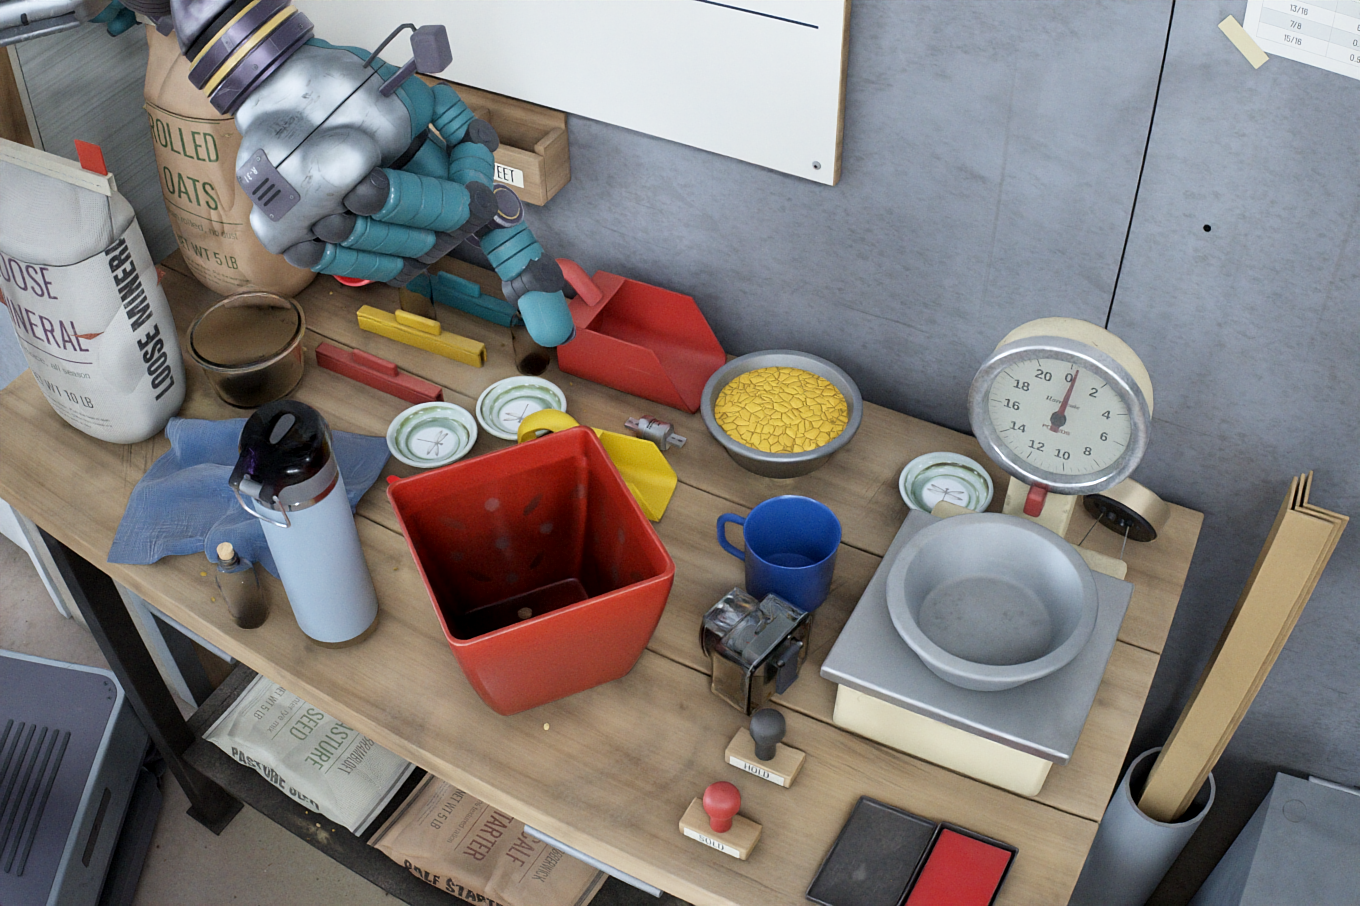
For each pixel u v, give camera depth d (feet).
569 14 4.307
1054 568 3.348
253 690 5.962
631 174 4.651
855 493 4.239
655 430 4.378
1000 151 3.834
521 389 4.615
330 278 5.224
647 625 3.428
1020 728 3.102
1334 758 4.426
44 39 4.714
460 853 5.197
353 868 5.333
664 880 3.164
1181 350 3.865
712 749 3.460
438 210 2.602
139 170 5.420
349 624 3.662
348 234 2.590
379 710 3.565
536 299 2.891
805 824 3.249
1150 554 3.954
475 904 5.157
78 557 4.868
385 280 2.826
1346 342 3.523
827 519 3.854
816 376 4.480
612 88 4.393
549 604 3.877
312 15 4.952
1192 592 4.366
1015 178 3.857
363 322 4.933
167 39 4.629
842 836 3.200
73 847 5.093
